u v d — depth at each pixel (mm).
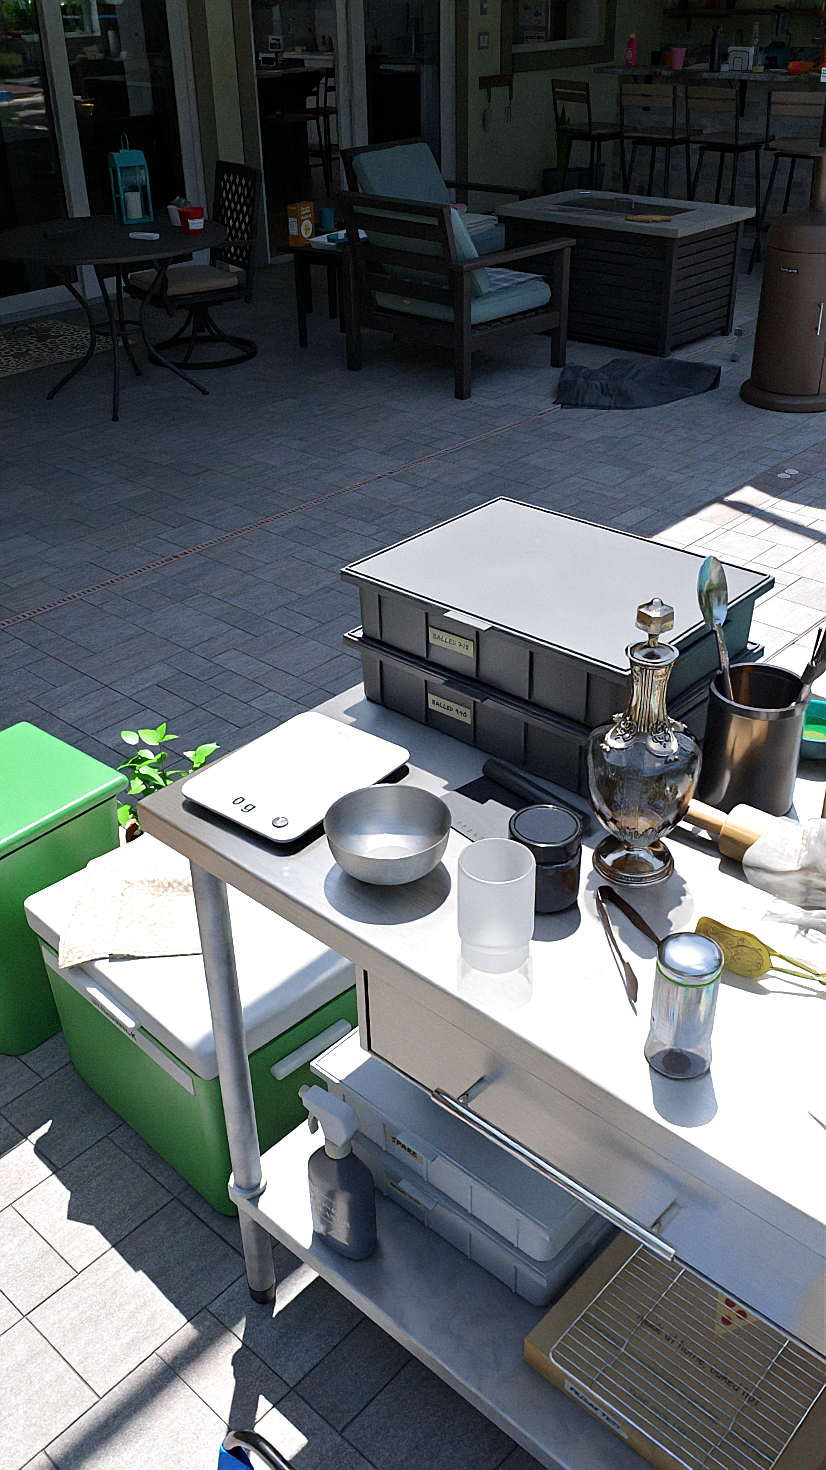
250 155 7963
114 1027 2001
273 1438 1713
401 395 5813
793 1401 1441
